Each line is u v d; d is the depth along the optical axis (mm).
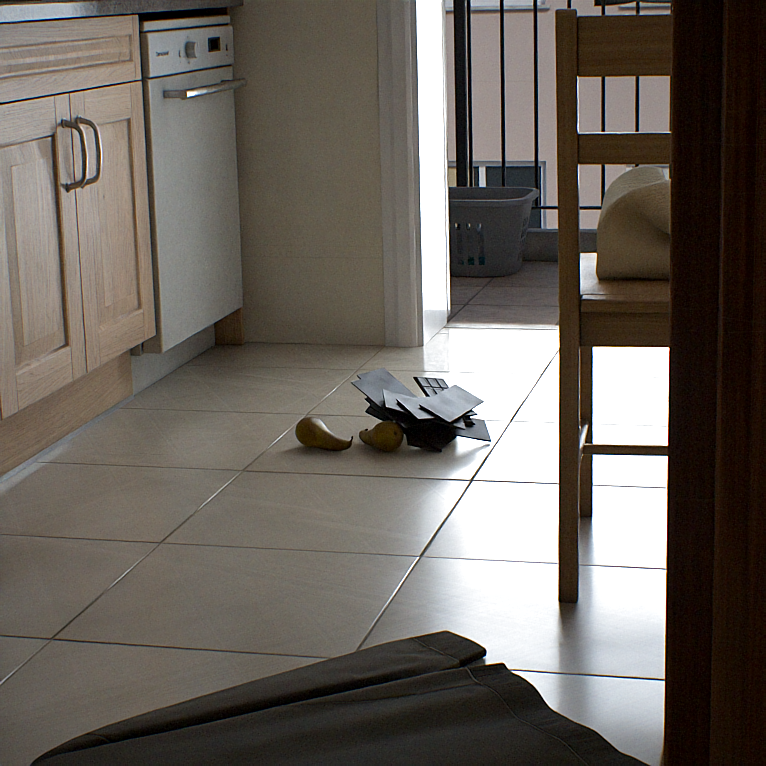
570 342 2589
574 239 2543
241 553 2914
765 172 540
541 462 3412
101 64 3636
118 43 3720
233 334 4584
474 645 2444
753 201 543
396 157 4405
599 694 2306
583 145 2495
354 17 4364
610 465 3378
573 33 2440
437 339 4595
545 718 2193
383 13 4335
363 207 4469
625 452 2838
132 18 3781
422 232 4461
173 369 4296
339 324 4554
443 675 2330
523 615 2598
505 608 2629
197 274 4197
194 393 4062
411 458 3464
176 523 3085
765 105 535
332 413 3840
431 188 4552
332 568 2828
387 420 3514
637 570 2781
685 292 568
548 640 2498
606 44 2442
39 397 3375
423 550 2908
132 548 2955
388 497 3211
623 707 2263
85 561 2894
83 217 3555
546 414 3783
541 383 4070
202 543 2972
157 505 3195
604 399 3902
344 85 4409
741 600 573
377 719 2196
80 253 3546
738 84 538
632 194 2694
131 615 2640
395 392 3580
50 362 3420
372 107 4405
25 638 2557
